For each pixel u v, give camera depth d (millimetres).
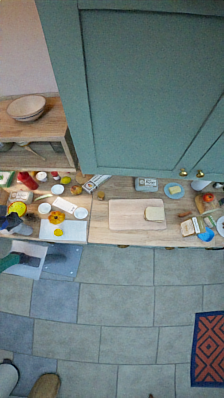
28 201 1146
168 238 1098
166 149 562
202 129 444
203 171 668
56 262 1535
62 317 1616
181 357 1407
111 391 1271
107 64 294
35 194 1228
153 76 314
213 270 1813
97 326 1582
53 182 1269
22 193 1154
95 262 1872
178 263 1859
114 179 1278
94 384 1298
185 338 1500
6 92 648
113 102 392
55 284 1766
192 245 1077
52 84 622
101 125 473
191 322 1576
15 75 567
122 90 356
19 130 588
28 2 336
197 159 590
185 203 1200
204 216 1159
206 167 636
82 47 253
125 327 1578
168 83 326
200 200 1109
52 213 1128
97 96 376
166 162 640
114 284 1774
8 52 465
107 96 375
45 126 593
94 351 1458
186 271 1819
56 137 576
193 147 527
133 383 1302
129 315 1632
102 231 1119
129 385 1294
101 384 1298
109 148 579
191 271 1818
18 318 1589
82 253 1912
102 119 450
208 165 621
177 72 297
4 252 1899
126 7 184
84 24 214
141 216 1142
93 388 1282
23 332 1523
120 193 1231
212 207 1061
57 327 1567
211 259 1867
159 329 1561
